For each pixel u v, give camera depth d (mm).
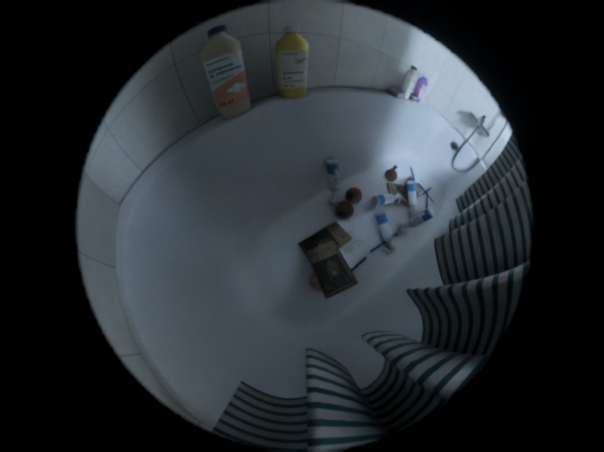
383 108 376
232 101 175
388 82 308
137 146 118
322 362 117
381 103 348
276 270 515
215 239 411
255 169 362
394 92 309
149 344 64
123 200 149
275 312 449
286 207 577
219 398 76
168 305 171
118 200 138
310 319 448
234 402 57
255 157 329
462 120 305
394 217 605
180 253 281
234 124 222
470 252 108
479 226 92
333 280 420
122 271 93
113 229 113
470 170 416
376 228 585
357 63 214
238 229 483
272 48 124
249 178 373
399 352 79
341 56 185
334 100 286
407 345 88
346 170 622
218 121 209
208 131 200
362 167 665
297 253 542
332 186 544
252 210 479
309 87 265
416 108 422
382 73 260
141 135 110
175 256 261
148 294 134
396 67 221
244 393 87
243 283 458
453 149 484
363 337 146
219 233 419
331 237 534
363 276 512
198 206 305
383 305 382
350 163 599
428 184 694
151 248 187
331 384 74
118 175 105
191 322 201
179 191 233
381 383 98
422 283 329
